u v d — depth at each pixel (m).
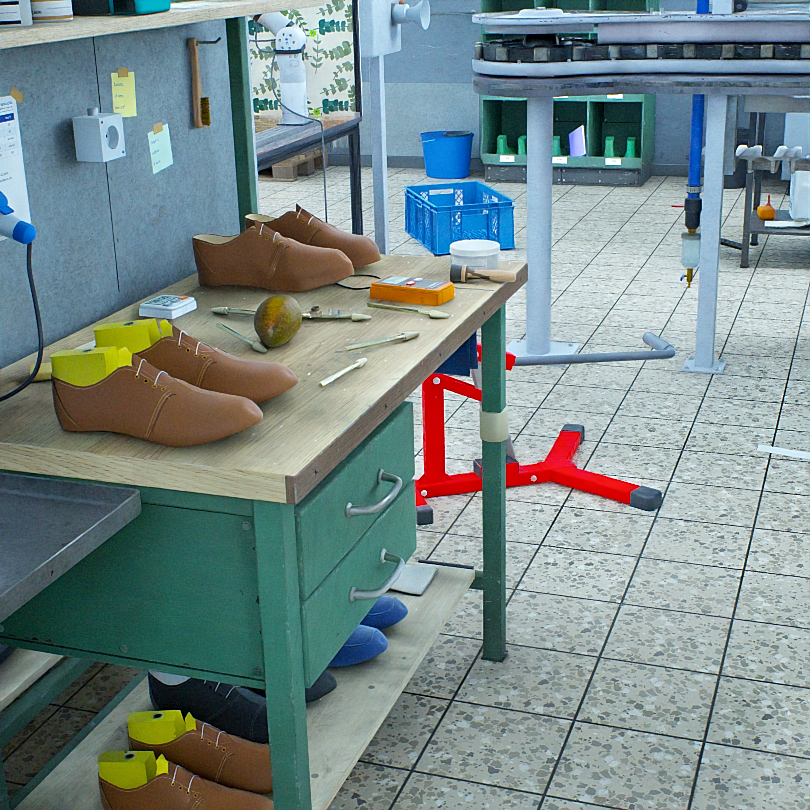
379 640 2.376
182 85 2.498
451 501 3.582
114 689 2.716
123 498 1.585
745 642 2.832
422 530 3.411
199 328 2.162
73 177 2.182
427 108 8.688
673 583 3.097
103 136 2.134
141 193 2.391
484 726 2.554
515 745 2.492
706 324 4.552
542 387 4.471
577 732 2.527
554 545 3.307
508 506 3.541
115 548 1.769
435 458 3.581
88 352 1.689
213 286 2.426
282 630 1.671
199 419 1.639
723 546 3.277
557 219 7.125
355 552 1.861
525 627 2.917
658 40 4.252
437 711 2.608
